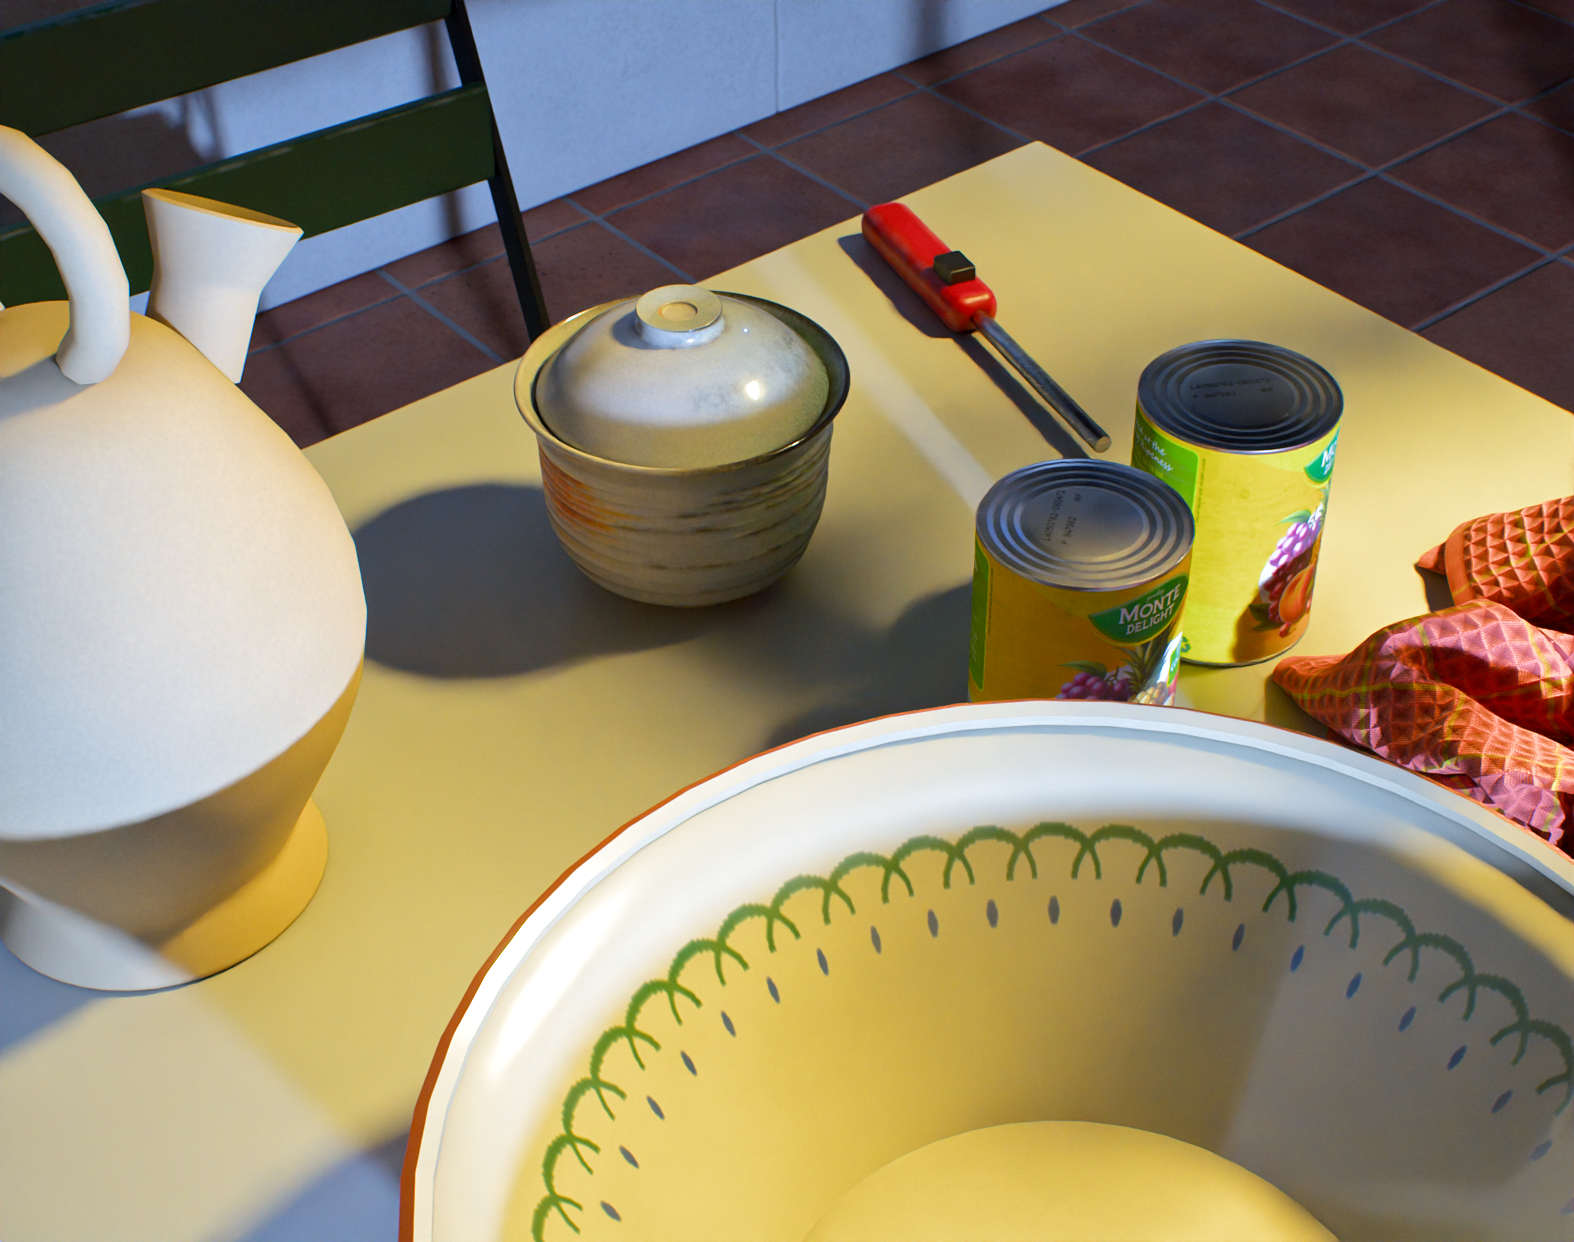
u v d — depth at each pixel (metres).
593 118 2.679
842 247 1.185
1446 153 2.757
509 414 1.074
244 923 0.813
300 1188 0.741
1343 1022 0.716
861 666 0.933
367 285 2.564
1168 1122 0.738
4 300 1.287
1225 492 0.879
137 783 0.717
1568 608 0.920
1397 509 1.008
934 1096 0.738
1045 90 2.897
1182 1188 0.722
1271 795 0.729
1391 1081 0.705
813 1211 0.715
